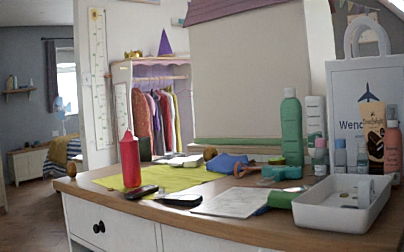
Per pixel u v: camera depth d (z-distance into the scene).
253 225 0.666
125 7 3.019
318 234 0.576
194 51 1.497
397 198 0.662
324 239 0.553
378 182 0.701
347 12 4.180
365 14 3.997
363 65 0.847
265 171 1.008
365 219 0.530
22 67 5.647
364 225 0.532
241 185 0.969
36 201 4.217
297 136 1.064
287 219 0.671
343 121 0.905
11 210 3.819
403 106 0.784
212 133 1.474
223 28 1.381
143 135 2.796
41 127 5.955
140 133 2.810
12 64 5.490
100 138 2.813
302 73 1.172
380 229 0.538
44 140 5.999
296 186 0.887
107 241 1.086
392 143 0.717
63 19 5.855
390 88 0.804
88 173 1.350
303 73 1.169
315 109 1.002
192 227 0.762
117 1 2.951
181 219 0.784
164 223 0.826
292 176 0.954
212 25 1.417
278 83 1.241
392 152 0.718
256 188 0.904
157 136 2.911
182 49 3.565
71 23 6.269
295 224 0.639
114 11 2.929
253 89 1.316
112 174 1.293
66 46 6.351
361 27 0.912
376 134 0.776
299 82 1.183
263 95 1.289
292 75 1.199
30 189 4.926
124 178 1.045
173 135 2.956
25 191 4.807
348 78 0.882
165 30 3.388
